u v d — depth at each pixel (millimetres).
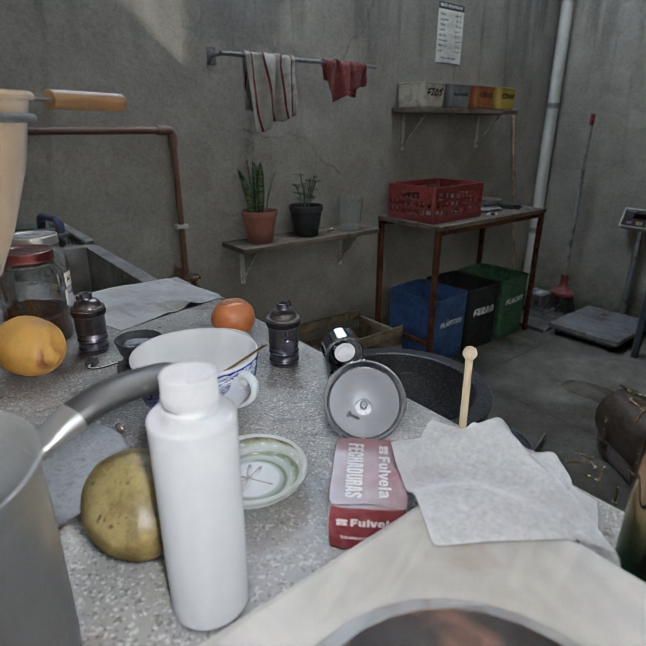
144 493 344
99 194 1821
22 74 1586
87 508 350
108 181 1827
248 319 745
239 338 579
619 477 1856
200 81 1930
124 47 1740
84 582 353
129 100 1796
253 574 360
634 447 1734
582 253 3437
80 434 510
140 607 335
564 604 271
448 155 2910
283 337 647
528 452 403
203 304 897
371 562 297
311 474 463
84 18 1646
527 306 3138
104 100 457
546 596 276
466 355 452
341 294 2693
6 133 345
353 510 367
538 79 3237
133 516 335
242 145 2109
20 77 1585
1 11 1513
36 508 249
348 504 369
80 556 374
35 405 574
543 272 3684
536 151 3447
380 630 245
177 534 291
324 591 278
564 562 297
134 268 1232
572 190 3397
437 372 1856
